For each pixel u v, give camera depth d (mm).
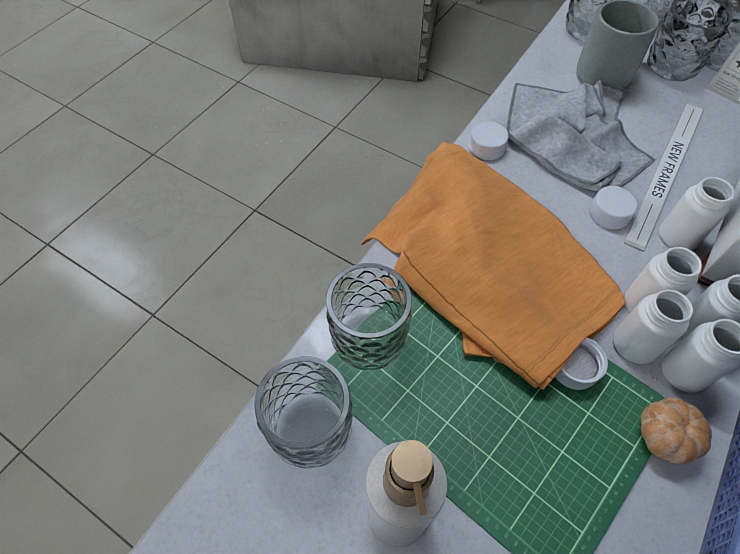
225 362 1470
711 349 491
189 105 2014
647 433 499
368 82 2077
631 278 621
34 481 1310
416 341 578
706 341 494
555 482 501
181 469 1322
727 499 459
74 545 1235
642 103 776
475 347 564
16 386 1437
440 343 576
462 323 568
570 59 829
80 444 1356
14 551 1230
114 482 1307
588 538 476
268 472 510
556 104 764
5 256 1659
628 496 497
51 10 2337
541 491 497
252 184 1807
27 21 2296
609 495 495
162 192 1791
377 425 530
